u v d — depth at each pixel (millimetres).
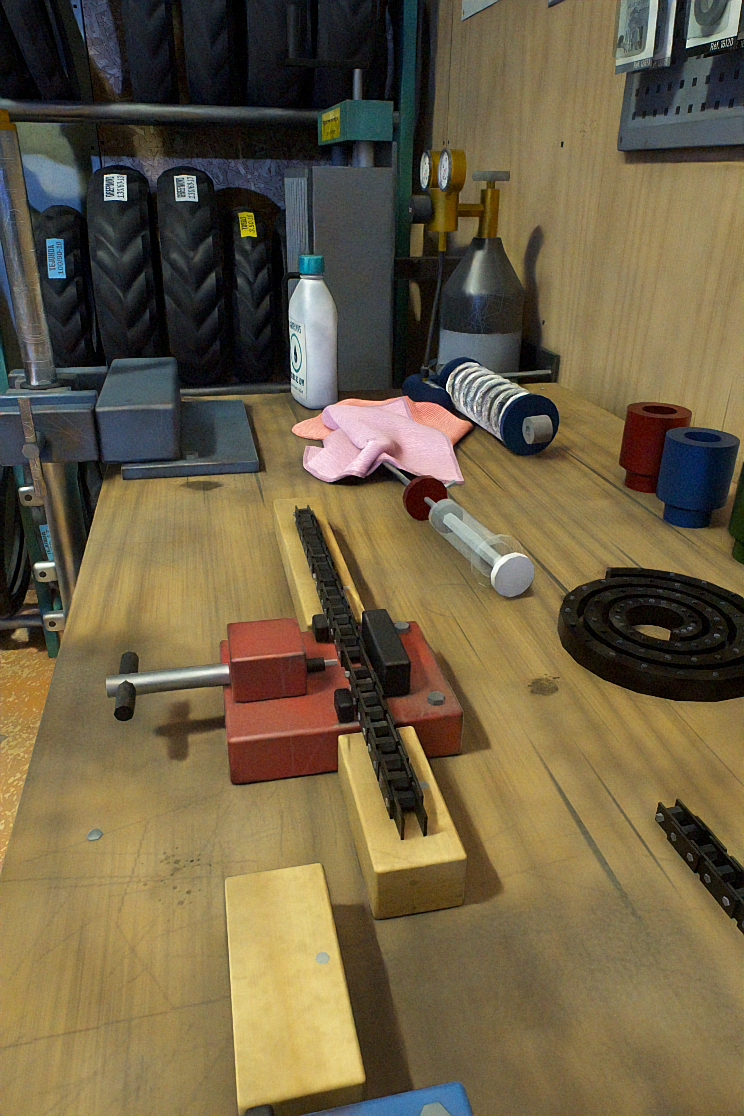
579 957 321
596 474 849
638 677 484
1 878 353
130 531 697
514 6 1344
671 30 861
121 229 1667
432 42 1784
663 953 323
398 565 643
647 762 429
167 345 2278
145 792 403
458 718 420
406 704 424
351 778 371
